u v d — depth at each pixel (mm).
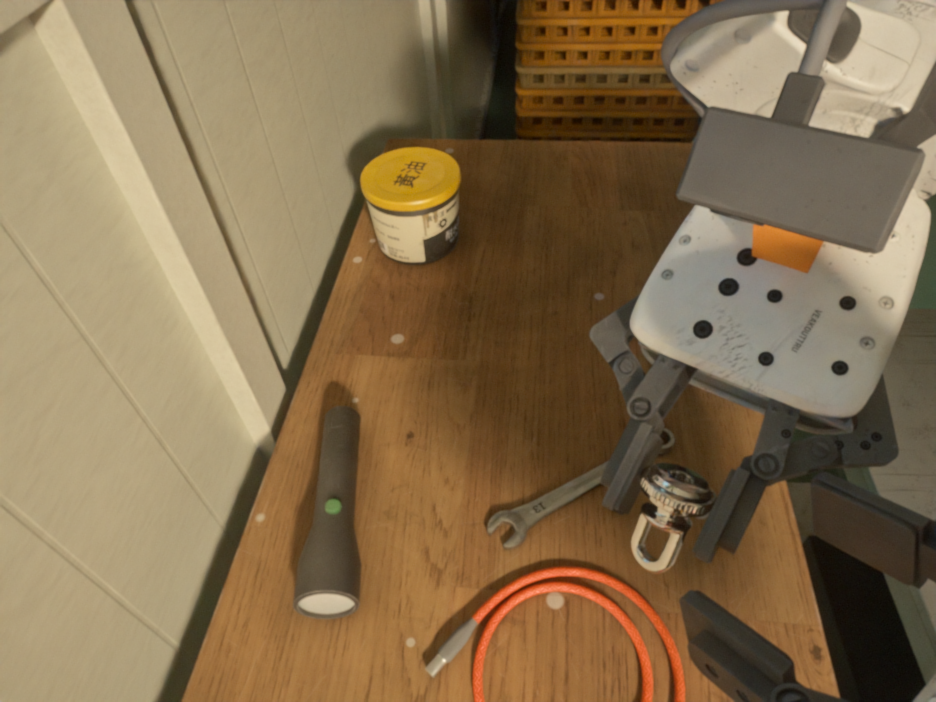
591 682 413
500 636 434
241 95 558
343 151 843
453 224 683
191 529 511
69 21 329
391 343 621
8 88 318
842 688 931
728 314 271
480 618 436
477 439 542
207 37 499
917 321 870
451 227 682
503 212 754
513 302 652
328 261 805
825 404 250
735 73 278
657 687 409
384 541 484
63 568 372
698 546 256
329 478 485
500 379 585
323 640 438
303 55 692
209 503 537
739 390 307
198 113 491
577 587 448
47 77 343
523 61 1971
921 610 628
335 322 644
